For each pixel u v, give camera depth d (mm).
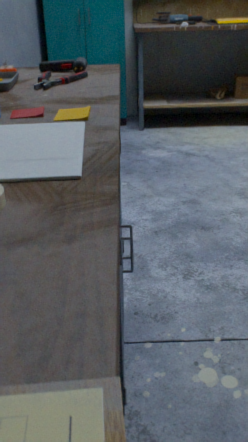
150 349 1636
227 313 1809
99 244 467
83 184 616
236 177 3133
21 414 273
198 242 2329
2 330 349
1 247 466
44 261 439
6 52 2930
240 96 4334
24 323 356
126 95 4287
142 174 3227
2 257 448
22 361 319
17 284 405
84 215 529
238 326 1737
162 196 2868
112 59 4143
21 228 503
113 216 525
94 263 434
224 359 1583
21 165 673
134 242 2344
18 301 382
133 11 4377
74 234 488
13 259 444
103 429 262
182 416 1373
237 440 1296
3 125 887
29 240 478
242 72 4648
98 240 474
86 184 616
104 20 4002
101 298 383
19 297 387
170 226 2496
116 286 400
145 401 1427
